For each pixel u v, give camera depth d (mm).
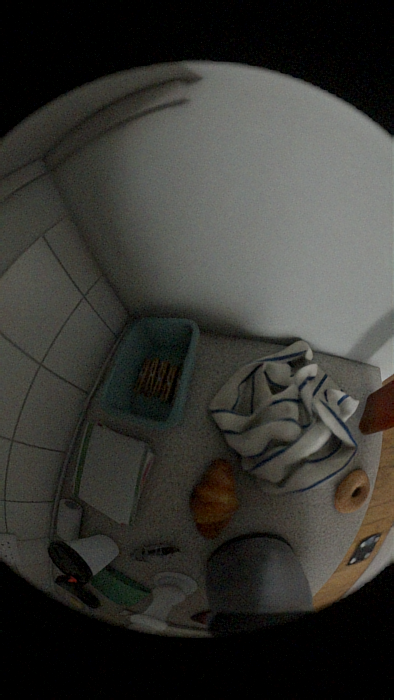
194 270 273
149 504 235
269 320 315
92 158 115
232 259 234
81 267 270
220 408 284
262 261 219
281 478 190
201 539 189
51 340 245
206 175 137
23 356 193
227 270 253
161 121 75
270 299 273
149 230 224
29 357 208
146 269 298
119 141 97
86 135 68
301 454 189
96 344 357
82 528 195
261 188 134
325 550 113
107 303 364
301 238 168
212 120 71
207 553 170
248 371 310
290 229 164
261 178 123
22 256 151
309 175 97
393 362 248
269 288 255
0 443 134
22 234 140
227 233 200
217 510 185
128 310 438
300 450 191
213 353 374
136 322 336
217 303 323
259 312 307
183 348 381
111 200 183
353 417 250
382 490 525
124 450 267
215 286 289
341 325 252
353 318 227
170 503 234
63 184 147
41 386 232
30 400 209
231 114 59
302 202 129
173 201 176
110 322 386
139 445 268
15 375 180
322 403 229
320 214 131
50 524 176
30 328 200
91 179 148
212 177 138
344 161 59
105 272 331
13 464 149
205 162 122
